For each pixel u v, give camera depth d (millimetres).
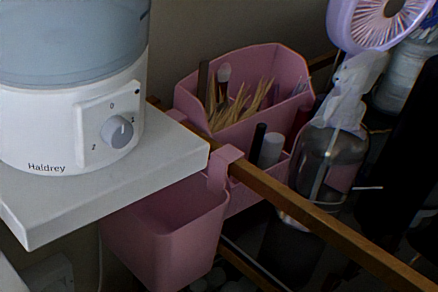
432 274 470
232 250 527
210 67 525
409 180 560
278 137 533
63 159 359
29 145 356
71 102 325
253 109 518
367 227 518
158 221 620
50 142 349
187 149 387
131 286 847
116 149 362
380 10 508
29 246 356
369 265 380
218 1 553
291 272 487
